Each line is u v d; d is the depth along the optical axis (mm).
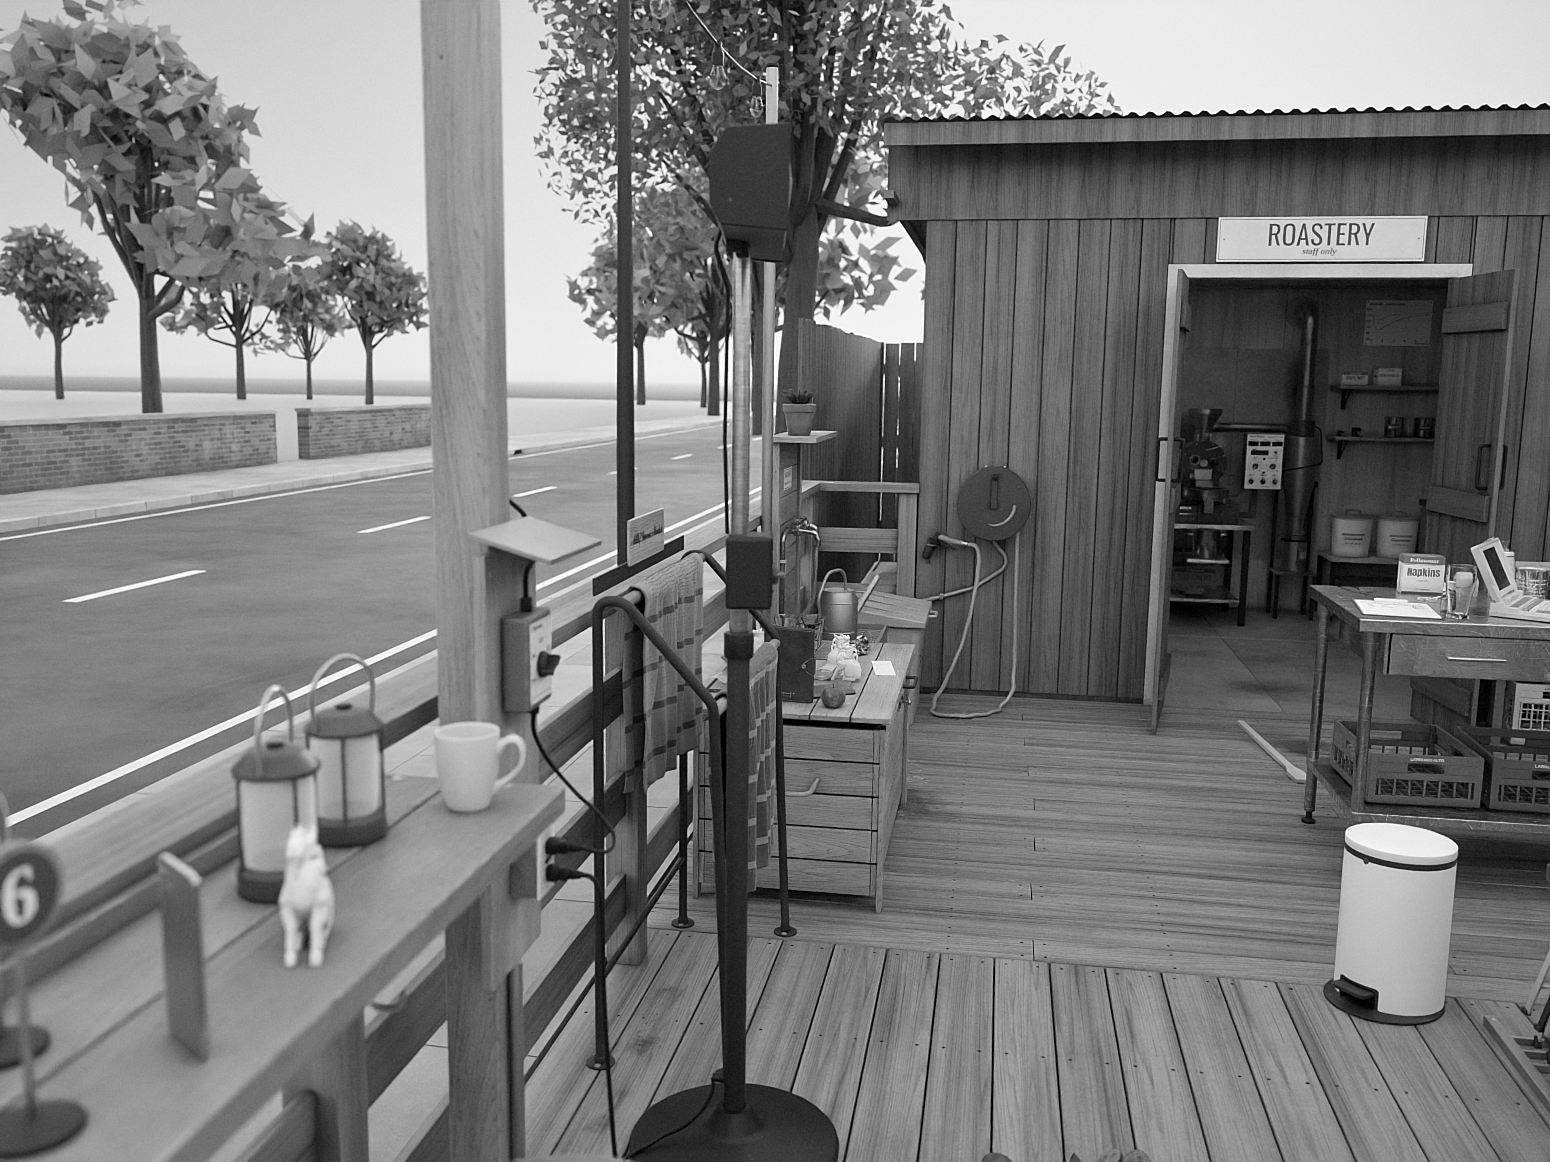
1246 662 7483
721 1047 3112
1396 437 8795
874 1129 2780
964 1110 2857
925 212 6297
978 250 6290
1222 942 3732
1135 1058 3086
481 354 1953
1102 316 6236
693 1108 2766
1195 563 9131
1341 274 6026
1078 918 3886
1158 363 6224
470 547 2001
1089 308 6241
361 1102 1967
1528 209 5846
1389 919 3258
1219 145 6028
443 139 1915
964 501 6285
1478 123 5598
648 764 3094
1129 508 6345
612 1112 2149
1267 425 8848
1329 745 5785
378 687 2177
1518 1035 3217
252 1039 1125
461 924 2098
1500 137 5823
